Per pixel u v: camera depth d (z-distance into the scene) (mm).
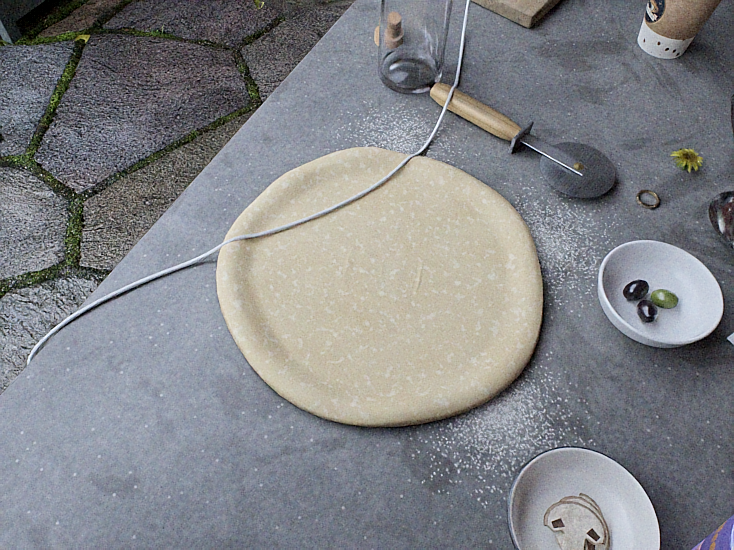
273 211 544
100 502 414
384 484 427
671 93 659
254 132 606
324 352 474
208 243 532
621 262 514
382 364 470
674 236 554
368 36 693
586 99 649
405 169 575
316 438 443
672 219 564
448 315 495
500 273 519
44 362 467
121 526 406
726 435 454
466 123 623
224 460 432
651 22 668
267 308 493
